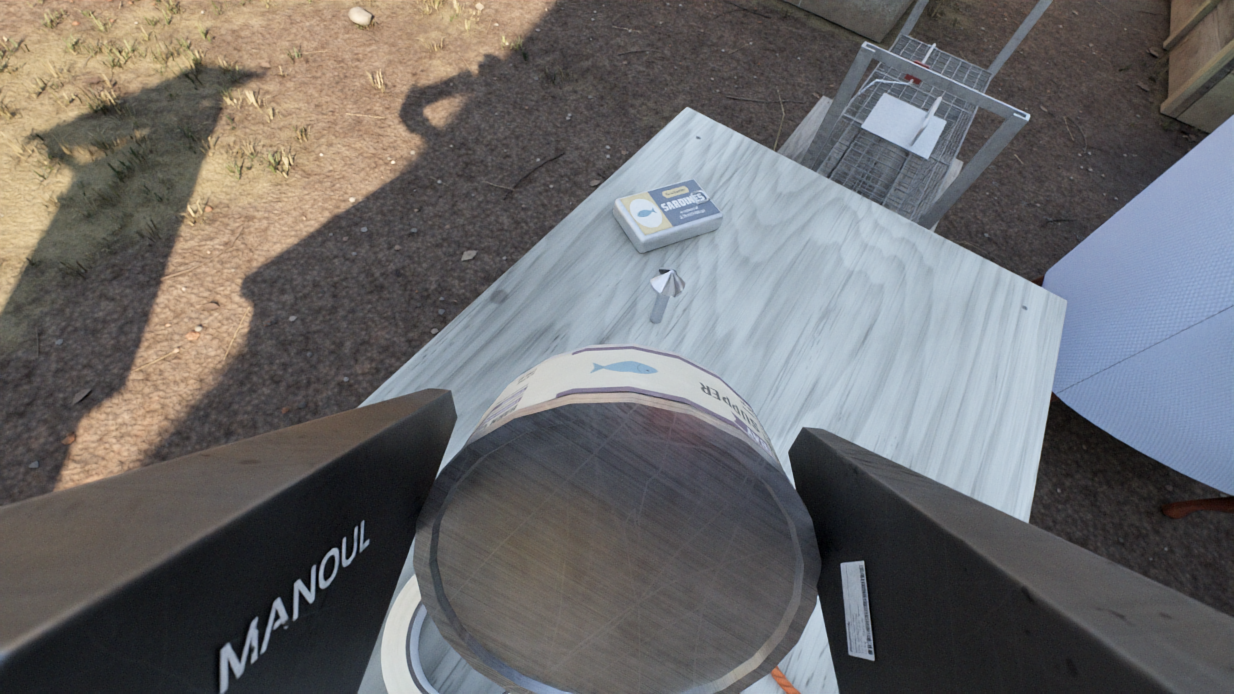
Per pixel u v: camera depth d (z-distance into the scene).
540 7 2.390
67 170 1.540
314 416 1.255
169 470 0.061
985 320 0.555
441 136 1.839
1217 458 1.188
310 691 0.071
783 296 0.534
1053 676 0.052
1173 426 1.192
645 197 0.548
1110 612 0.052
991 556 0.062
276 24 2.054
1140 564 1.345
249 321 1.364
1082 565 0.062
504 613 0.116
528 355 0.457
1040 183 2.191
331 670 0.076
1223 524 1.442
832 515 0.102
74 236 1.426
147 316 1.331
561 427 0.098
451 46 2.135
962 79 1.246
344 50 2.024
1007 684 0.057
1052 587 0.056
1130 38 3.126
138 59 1.835
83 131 1.627
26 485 1.095
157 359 1.275
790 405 0.467
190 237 1.475
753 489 0.101
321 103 1.847
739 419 0.109
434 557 0.110
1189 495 1.476
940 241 0.613
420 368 0.437
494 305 0.480
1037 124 2.444
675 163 0.622
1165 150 2.483
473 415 0.421
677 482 0.101
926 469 0.451
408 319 1.431
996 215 2.042
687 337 0.491
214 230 1.499
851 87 0.765
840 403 0.475
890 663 0.078
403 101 1.912
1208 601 1.317
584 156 1.887
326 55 1.993
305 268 1.473
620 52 2.282
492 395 0.433
